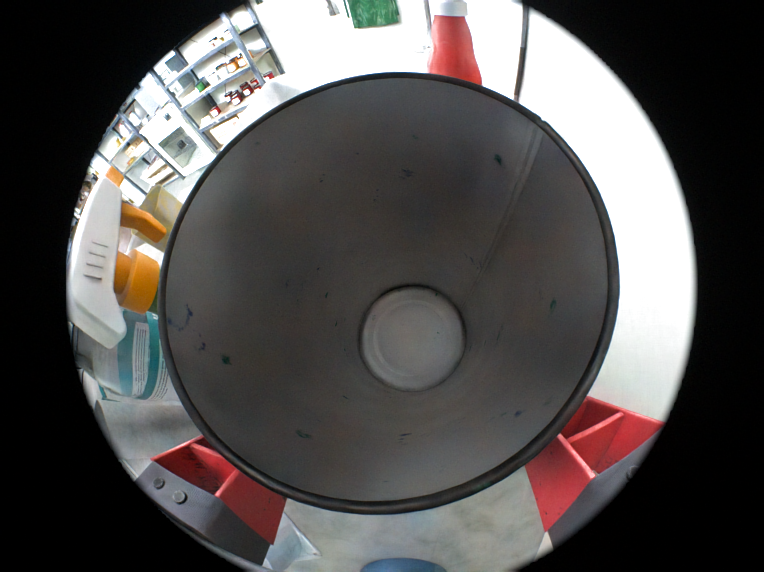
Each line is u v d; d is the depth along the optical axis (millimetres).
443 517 162
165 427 152
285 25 1014
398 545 154
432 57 146
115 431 87
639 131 63
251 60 1022
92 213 52
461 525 154
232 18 771
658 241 74
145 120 1148
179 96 1149
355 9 935
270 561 103
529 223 66
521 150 53
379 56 567
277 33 1073
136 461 220
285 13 895
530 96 191
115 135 1263
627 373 102
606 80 69
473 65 135
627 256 109
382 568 129
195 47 889
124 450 88
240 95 1456
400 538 158
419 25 1008
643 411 74
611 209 120
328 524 174
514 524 140
